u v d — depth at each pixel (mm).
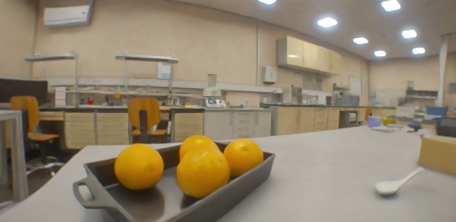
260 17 3455
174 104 2810
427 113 1954
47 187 196
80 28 2210
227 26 3289
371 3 2156
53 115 1682
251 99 3591
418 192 199
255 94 3625
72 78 2194
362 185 282
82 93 2327
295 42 3617
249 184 264
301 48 3699
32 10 1738
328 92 4648
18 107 1146
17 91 1465
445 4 1714
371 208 200
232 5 3013
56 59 1807
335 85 4632
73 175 269
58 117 1719
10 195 1037
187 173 227
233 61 3380
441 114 1784
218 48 3238
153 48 2761
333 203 237
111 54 2487
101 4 2315
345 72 5009
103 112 2006
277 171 377
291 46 3571
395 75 4721
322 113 3668
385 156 432
